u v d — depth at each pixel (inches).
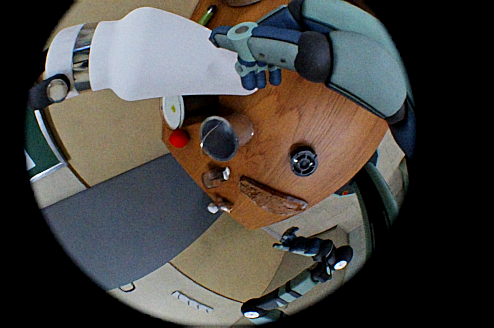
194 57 2.39
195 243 31.87
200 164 13.85
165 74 2.17
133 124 13.05
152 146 18.90
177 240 11.26
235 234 40.43
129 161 15.81
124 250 5.59
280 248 5.78
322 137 5.35
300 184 6.89
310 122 5.70
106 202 9.68
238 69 2.80
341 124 4.28
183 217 14.93
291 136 6.74
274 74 3.21
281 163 7.63
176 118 7.72
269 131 7.67
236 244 35.89
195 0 6.72
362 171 10.60
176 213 15.01
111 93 8.07
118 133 11.54
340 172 4.62
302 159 5.79
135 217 11.06
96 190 9.72
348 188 14.09
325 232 23.31
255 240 39.12
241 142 6.90
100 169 10.68
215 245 33.50
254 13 5.12
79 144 6.35
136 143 15.31
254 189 9.14
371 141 2.61
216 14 6.77
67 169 4.61
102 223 6.59
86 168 8.07
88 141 7.59
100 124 8.51
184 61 2.26
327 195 5.37
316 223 28.09
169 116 8.30
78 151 6.36
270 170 8.34
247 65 2.53
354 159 3.77
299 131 6.31
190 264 22.63
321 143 5.46
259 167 8.91
